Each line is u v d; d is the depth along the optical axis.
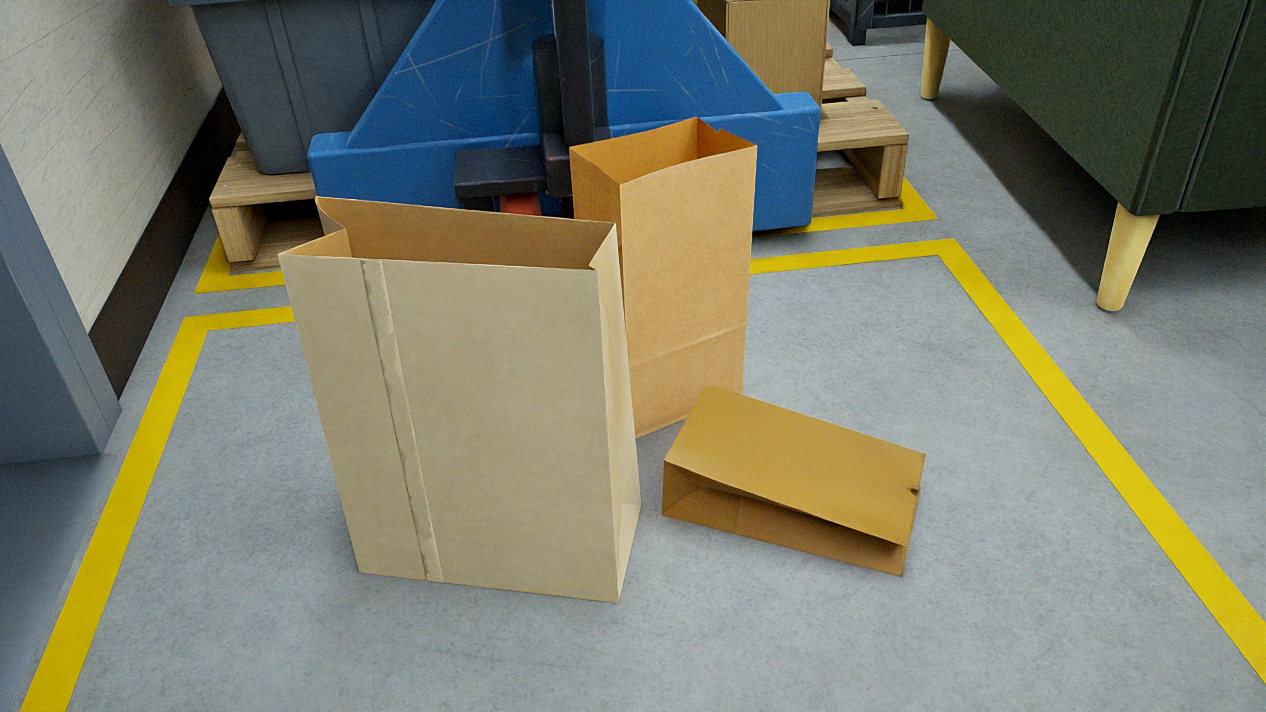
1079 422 1.097
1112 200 1.506
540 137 1.166
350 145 1.258
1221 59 1.046
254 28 1.266
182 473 1.084
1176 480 1.020
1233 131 1.099
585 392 0.778
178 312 1.347
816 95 1.460
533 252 0.813
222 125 1.724
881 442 1.005
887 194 1.500
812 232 1.461
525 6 1.184
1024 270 1.355
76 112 1.169
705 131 1.029
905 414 1.120
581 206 1.002
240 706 0.843
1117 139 1.176
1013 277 1.342
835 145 1.438
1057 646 0.862
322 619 0.915
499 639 0.889
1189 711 0.807
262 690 0.855
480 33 1.196
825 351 1.222
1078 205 1.498
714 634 0.885
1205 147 1.108
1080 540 0.959
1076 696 0.822
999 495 1.012
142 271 1.305
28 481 1.075
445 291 0.742
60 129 1.124
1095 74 1.214
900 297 1.313
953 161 1.633
